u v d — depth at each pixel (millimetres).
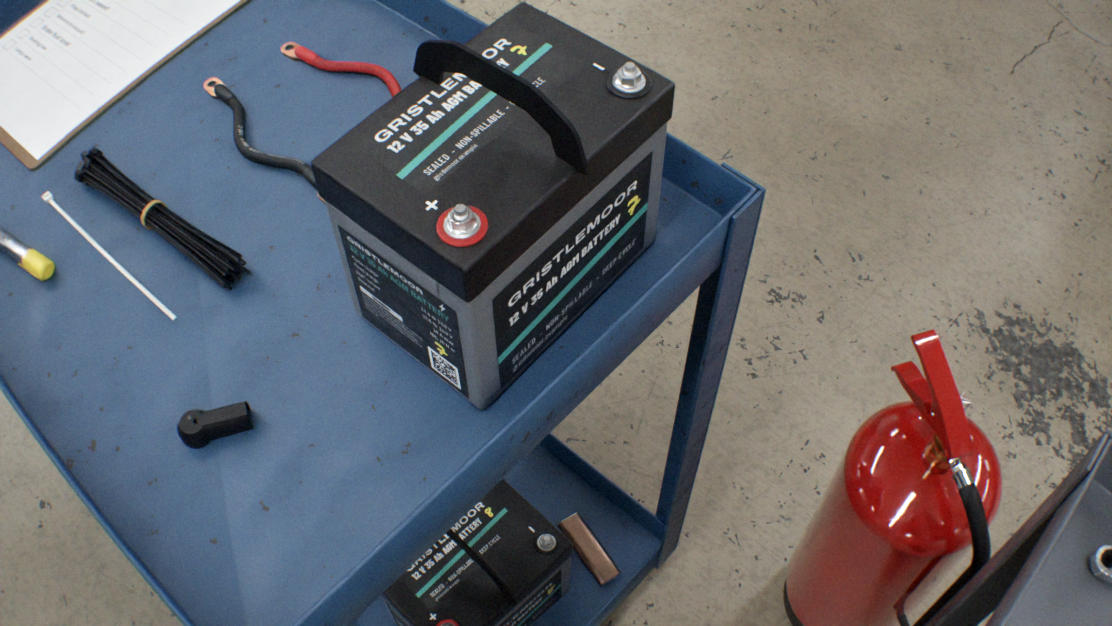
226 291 760
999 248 1778
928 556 1040
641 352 1660
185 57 911
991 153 1910
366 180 601
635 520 1352
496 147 614
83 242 790
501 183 599
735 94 1986
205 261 758
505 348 669
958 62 2059
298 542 650
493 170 604
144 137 854
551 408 681
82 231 794
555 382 661
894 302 1712
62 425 696
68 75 902
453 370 683
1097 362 1640
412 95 640
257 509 663
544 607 1255
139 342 735
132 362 726
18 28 953
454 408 705
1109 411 1585
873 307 1706
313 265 773
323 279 766
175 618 1408
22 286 766
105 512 658
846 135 1928
